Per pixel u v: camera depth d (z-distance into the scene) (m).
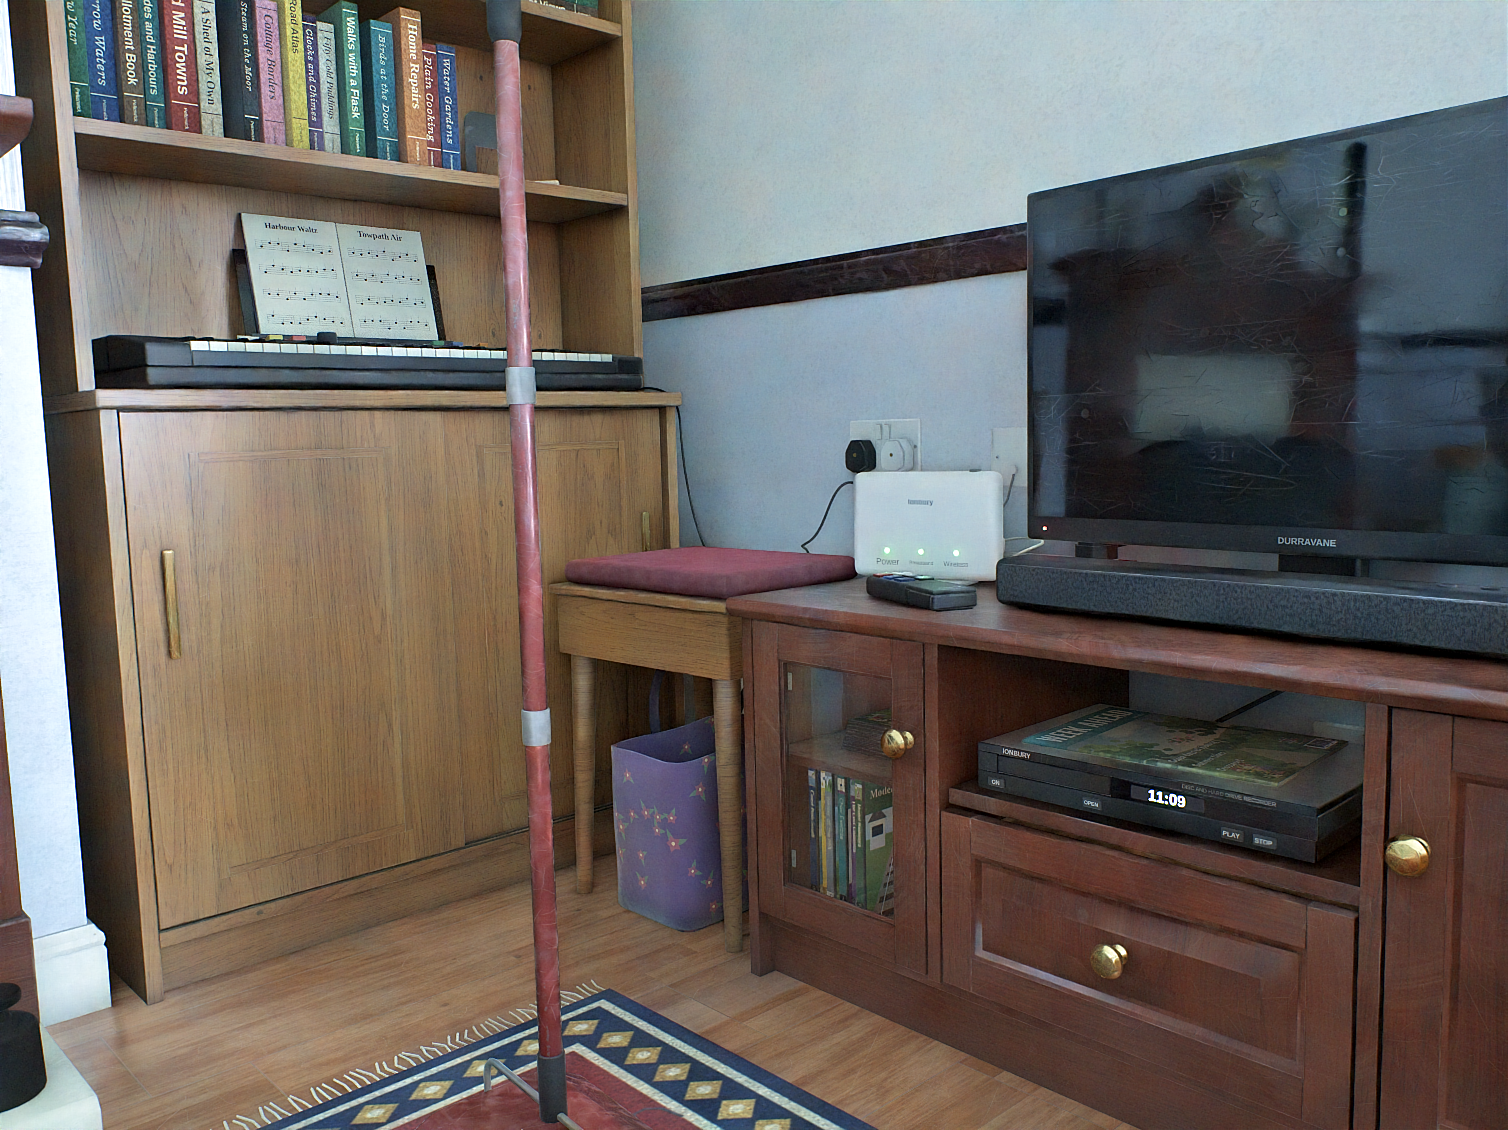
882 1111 1.277
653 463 2.084
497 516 1.884
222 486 1.588
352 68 1.800
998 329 1.771
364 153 1.820
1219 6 1.493
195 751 1.585
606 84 2.114
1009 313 1.755
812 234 2.023
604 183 2.143
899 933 1.411
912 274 1.863
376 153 1.858
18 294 1.459
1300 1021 1.073
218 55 1.763
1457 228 1.157
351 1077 1.374
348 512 1.706
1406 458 1.210
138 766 1.537
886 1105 1.288
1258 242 1.305
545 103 2.225
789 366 2.090
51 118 1.518
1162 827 1.184
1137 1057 1.215
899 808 1.393
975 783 1.373
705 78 2.178
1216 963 1.126
